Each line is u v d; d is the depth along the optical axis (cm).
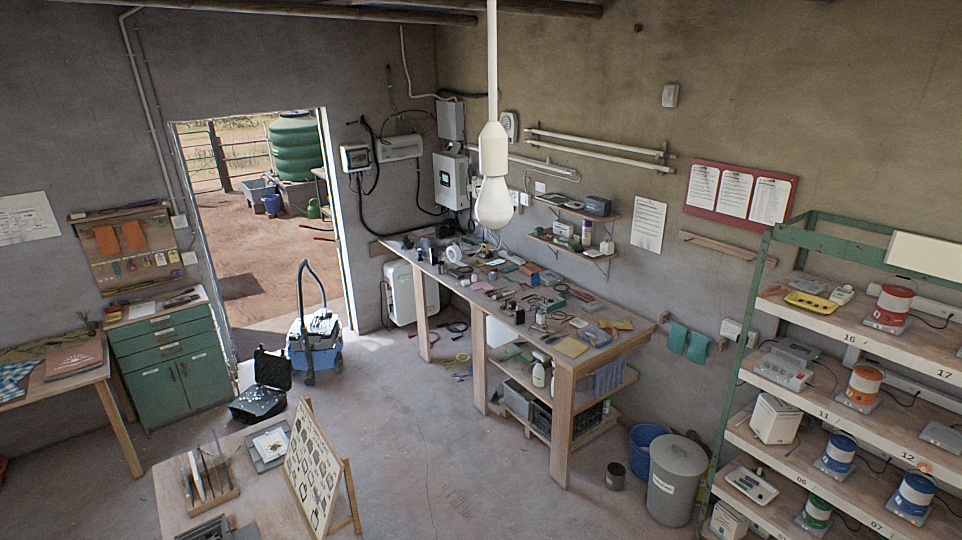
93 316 335.5
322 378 406.7
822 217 210.6
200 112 332.9
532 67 328.7
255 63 342.3
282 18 343.0
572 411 276.2
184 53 317.5
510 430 346.8
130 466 311.8
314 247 670.1
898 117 182.3
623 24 265.1
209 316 348.6
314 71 366.1
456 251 383.2
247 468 207.8
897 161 186.0
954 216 176.9
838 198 204.8
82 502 301.2
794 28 201.8
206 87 330.3
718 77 231.6
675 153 260.0
